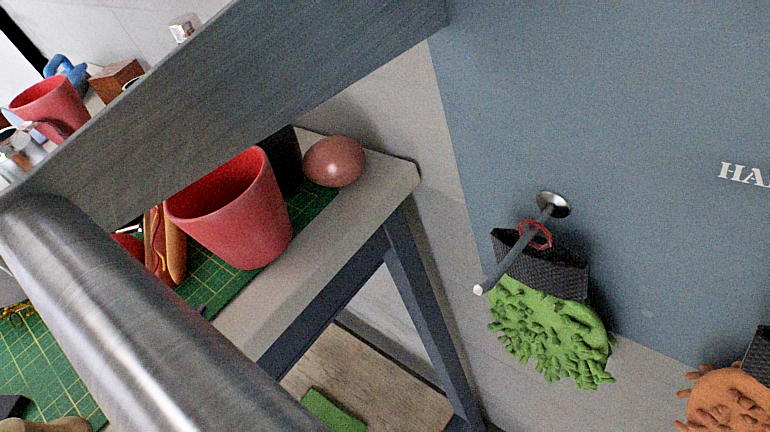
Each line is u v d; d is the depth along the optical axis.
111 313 0.123
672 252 0.369
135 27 0.834
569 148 0.363
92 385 0.115
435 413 1.012
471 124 0.416
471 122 0.414
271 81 0.255
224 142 0.245
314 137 0.641
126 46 0.940
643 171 0.334
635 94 0.298
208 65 0.227
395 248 0.596
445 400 1.025
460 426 0.982
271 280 0.475
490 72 0.361
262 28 0.242
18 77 1.460
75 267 0.142
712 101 0.271
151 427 0.097
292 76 0.264
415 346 1.105
